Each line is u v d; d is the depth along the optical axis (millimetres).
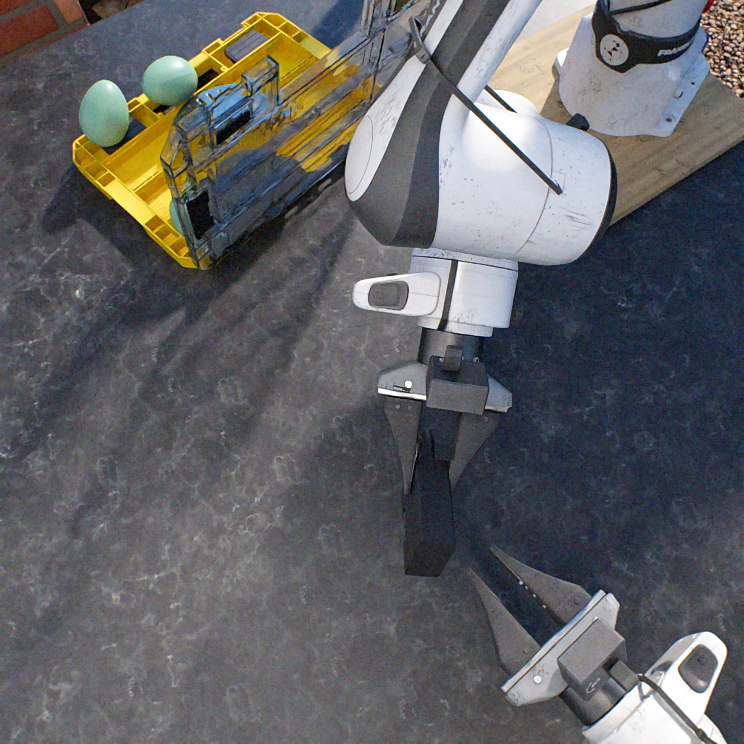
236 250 780
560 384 716
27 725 587
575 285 763
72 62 899
